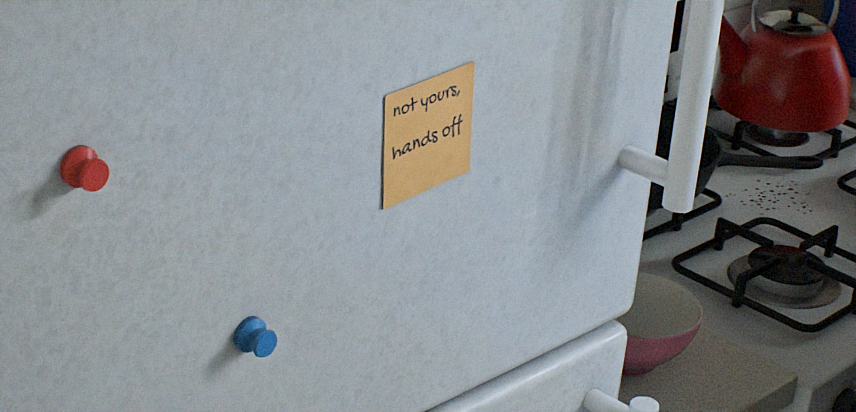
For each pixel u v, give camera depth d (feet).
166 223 3.033
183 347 3.178
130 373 3.100
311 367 3.471
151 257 3.036
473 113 3.556
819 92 7.731
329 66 3.194
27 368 2.911
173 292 3.108
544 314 4.022
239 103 3.059
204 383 3.255
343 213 3.372
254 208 3.184
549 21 3.632
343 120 3.275
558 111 3.772
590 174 3.952
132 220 2.971
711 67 3.785
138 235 2.994
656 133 4.101
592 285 4.130
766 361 6.067
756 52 7.793
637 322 6.118
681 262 6.830
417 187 3.502
